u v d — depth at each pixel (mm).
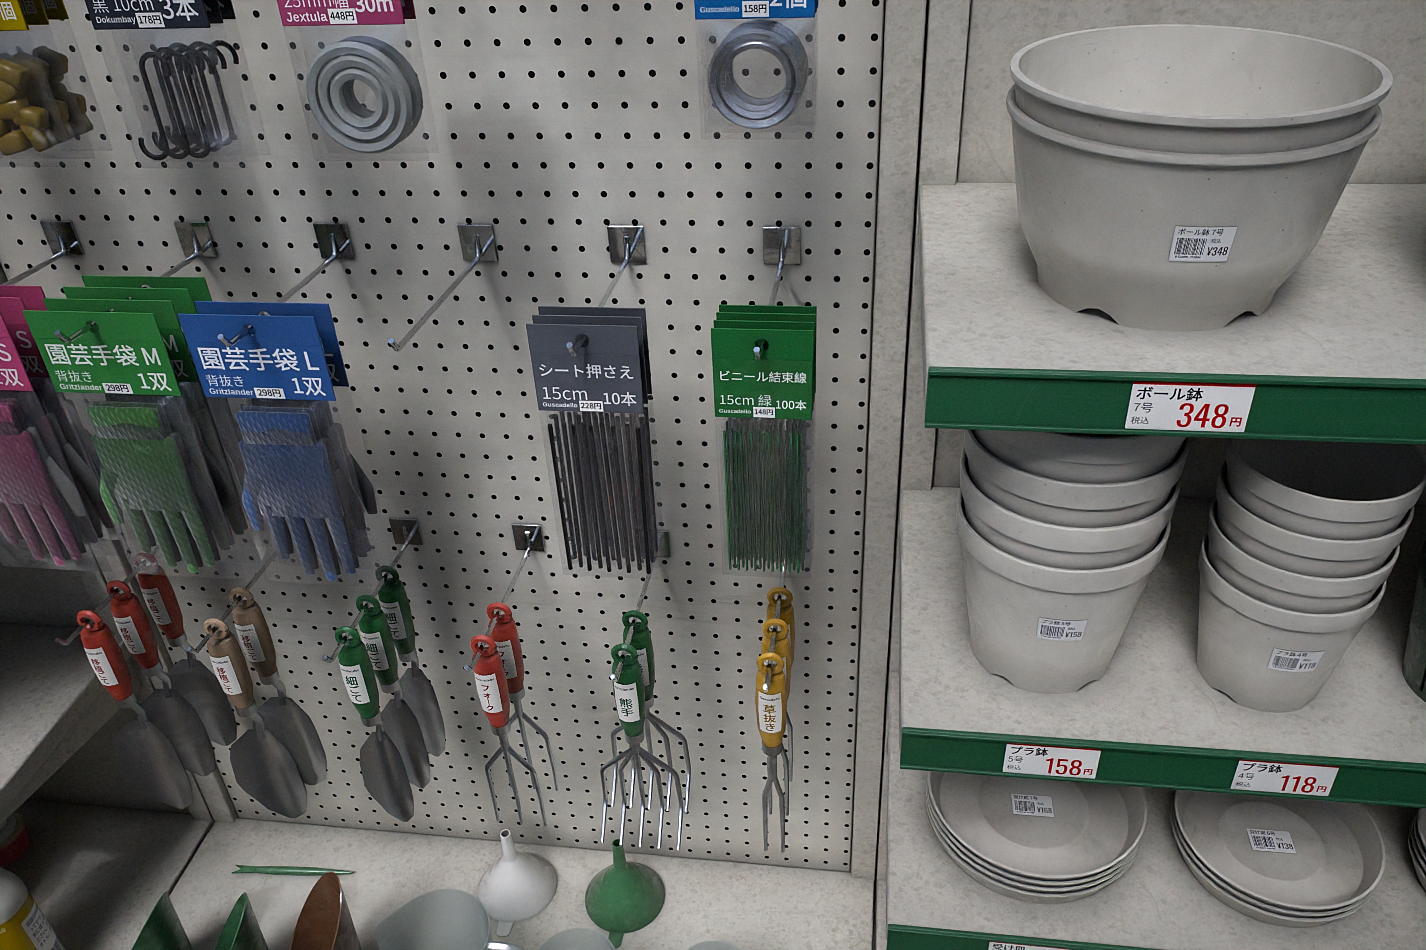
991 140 894
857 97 889
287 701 1231
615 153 942
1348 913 927
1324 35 818
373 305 1058
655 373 1058
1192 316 677
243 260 1050
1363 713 821
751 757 1340
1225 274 645
